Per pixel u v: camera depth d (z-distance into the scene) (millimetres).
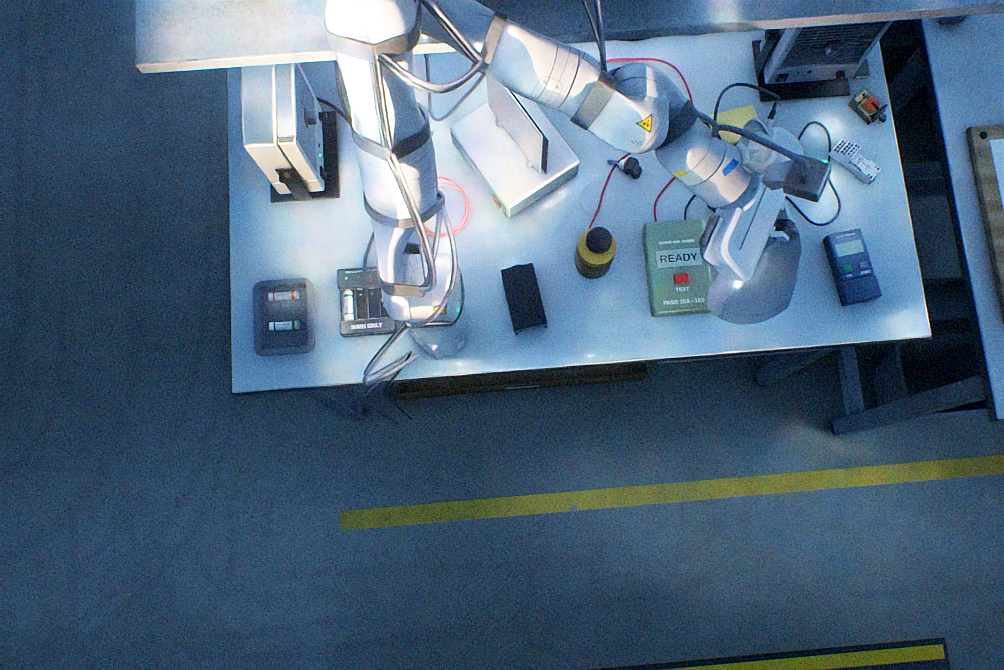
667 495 2367
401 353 1524
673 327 1539
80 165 2537
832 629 2303
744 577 2327
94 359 2424
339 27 901
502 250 1564
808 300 1552
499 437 2394
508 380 2422
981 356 1548
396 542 2335
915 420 2417
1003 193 1577
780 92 1622
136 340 2436
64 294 2460
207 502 2350
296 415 2400
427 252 1047
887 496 2374
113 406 2399
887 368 2297
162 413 2396
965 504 2372
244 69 1373
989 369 1531
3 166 2534
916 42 2187
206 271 2478
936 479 2384
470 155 1534
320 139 1545
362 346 1526
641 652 2286
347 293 1515
